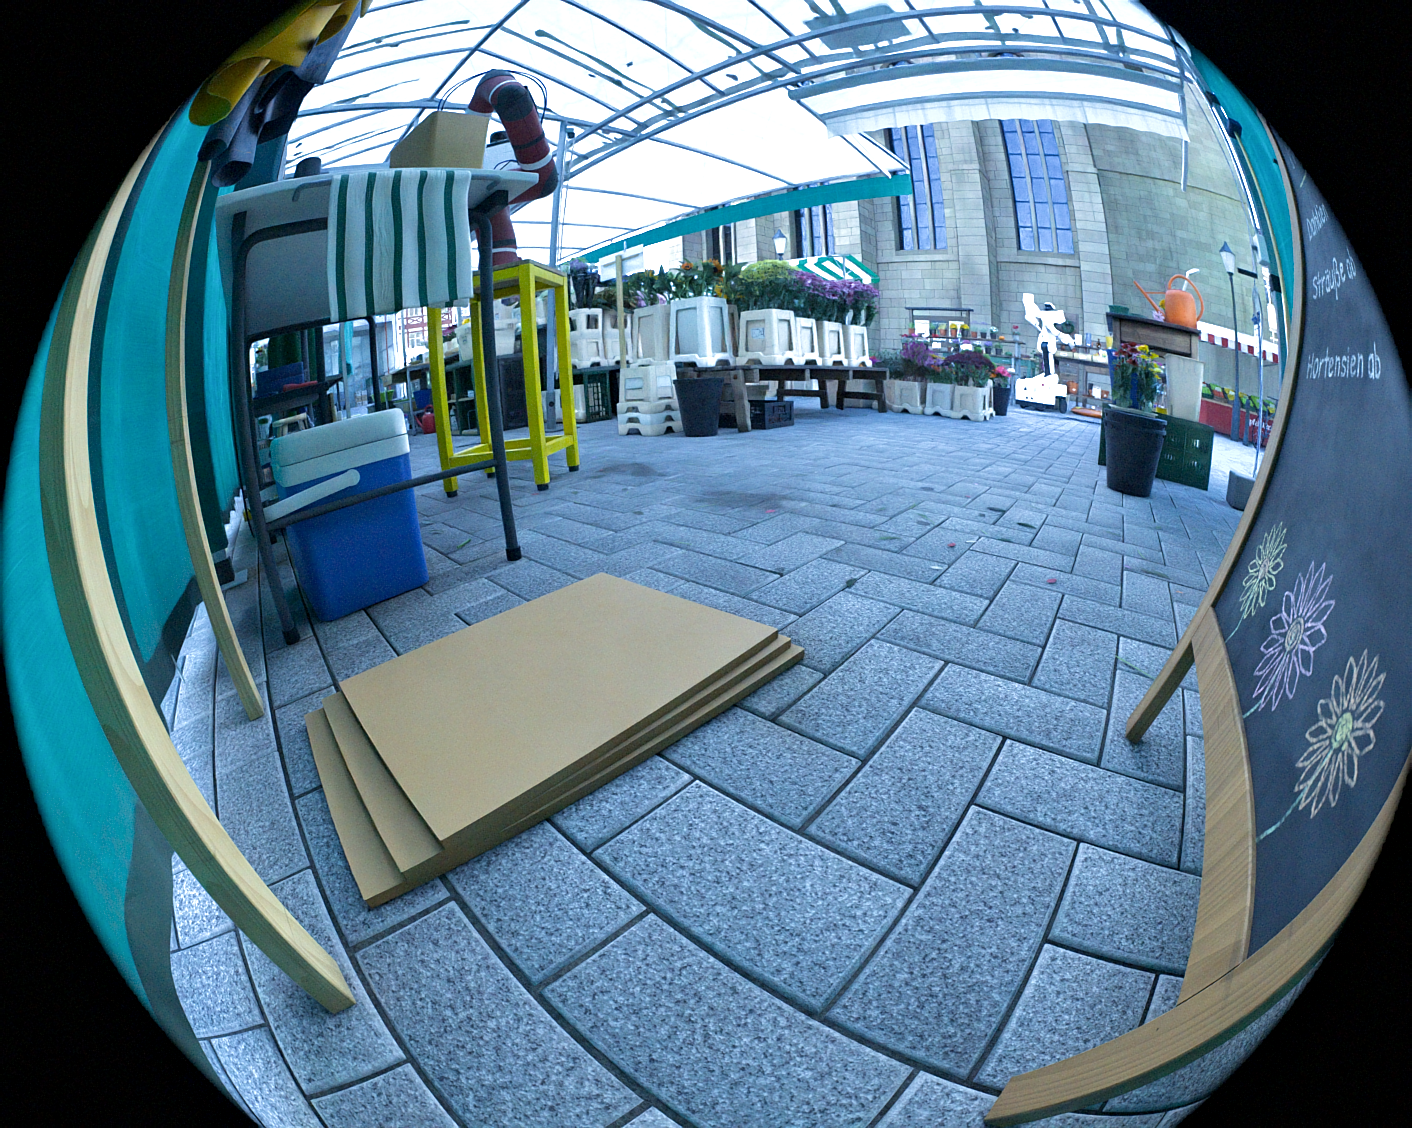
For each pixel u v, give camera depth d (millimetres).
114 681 104
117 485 341
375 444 773
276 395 1299
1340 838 51
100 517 247
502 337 3764
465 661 585
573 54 1984
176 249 254
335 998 193
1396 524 59
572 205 4598
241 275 463
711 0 1480
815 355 3153
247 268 618
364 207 494
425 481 844
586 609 712
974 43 1392
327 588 758
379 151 2720
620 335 2994
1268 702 173
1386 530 71
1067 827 347
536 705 505
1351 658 93
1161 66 676
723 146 3389
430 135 572
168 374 319
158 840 202
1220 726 220
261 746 450
